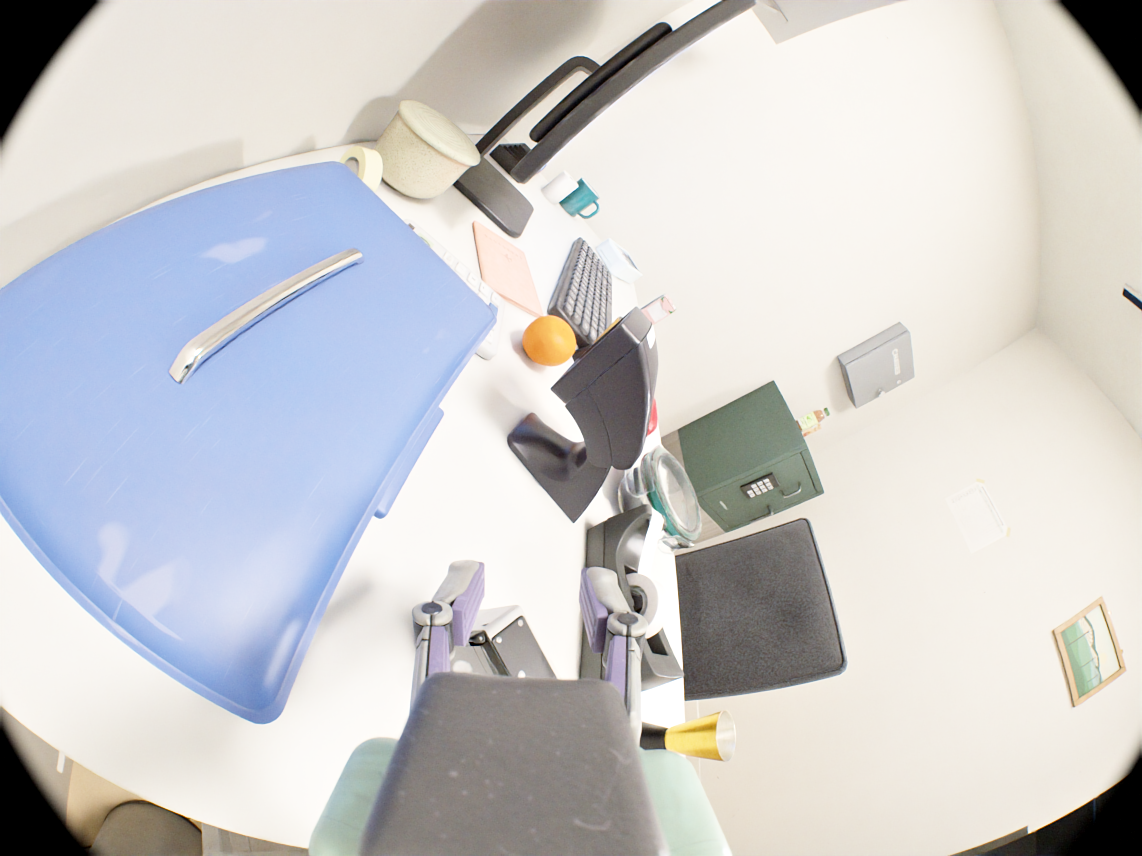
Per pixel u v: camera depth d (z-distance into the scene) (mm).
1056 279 684
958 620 842
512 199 575
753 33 579
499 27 276
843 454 1673
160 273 65
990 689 582
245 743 76
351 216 153
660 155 916
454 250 374
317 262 126
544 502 313
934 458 1268
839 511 1528
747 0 160
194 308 75
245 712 52
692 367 1487
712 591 812
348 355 126
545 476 313
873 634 1089
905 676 884
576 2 308
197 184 133
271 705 58
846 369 1310
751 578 775
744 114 780
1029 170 505
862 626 1144
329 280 129
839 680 1072
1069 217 438
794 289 1185
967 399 1235
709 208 1022
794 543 773
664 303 676
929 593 1000
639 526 317
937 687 758
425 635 80
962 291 1009
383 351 141
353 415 118
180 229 72
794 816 785
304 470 95
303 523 88
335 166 153
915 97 556
